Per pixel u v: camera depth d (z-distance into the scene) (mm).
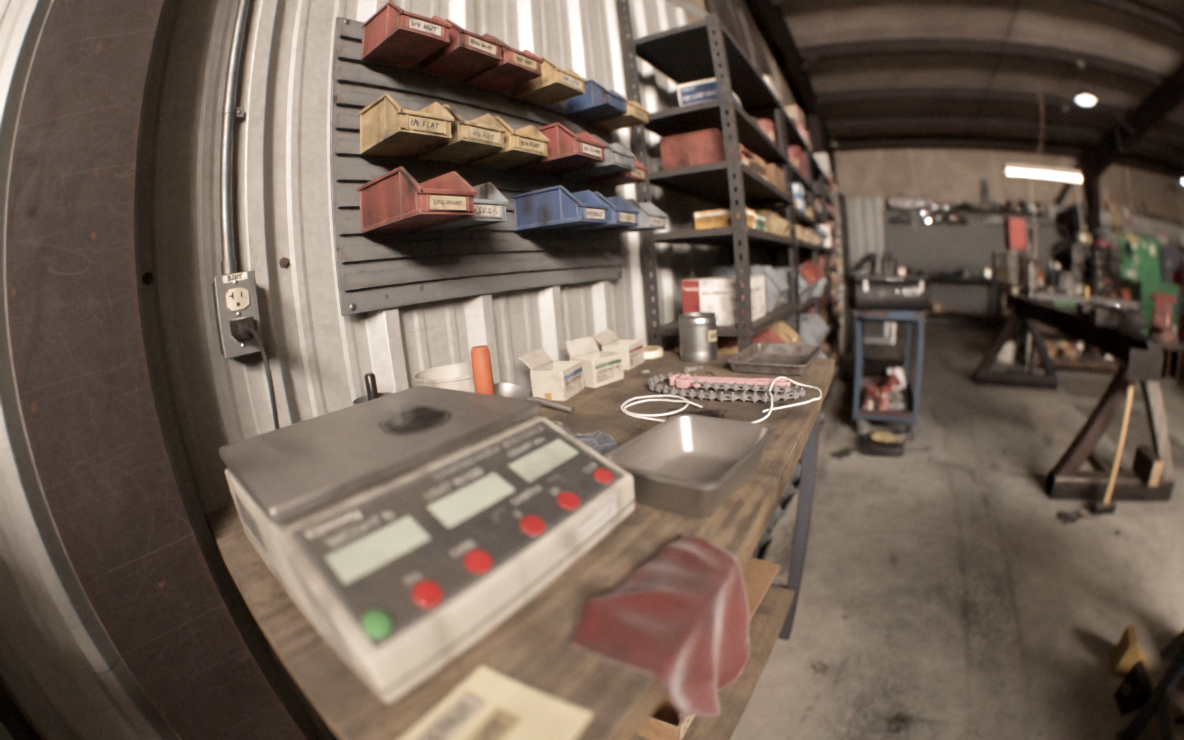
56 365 226
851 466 2339
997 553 1277
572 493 380
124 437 296
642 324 1481
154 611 299
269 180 544
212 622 360
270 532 270
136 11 208
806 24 3913
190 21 362
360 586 242
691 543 374
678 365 1141
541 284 1043
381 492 319
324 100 600
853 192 7771
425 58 682
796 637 1223
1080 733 384
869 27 3651
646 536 412
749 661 944
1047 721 506
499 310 990
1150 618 491
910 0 2892
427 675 233
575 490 387
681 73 1496
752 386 835
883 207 7492
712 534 402
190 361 479
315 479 299
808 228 2500
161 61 348
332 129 593
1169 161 2535
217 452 516
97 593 241
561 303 1164
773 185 1530
